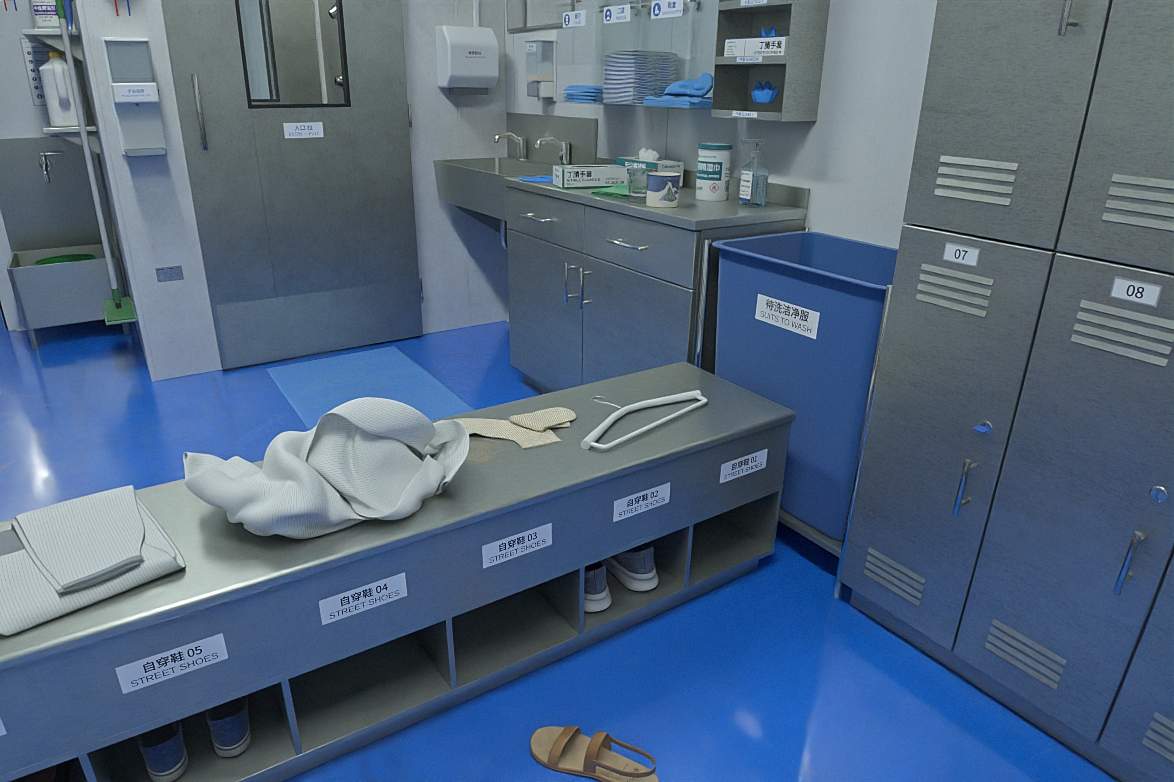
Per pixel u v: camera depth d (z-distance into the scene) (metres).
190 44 2.741
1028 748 1.407
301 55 4.157
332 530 1.251
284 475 1.215
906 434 1.535
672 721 1.471
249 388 3.042
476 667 1.500
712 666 1.616
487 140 3.585
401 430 1.318
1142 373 1.142
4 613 1.000
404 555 1.275
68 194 3.656
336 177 3.205
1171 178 1.057
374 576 1.255
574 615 1.596
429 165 3.465
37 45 3.396
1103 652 1.274
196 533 1.242
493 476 1.446
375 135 3.239
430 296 3.686
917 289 1.448
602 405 1.776
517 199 2.778
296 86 4.196
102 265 3.486
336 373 3.206
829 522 1.864
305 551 1.202
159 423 2.714
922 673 1.598
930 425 1.483
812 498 1.895
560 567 1.497
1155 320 1.111
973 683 1.565
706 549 1.901
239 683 1.175
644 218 2.151
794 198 2.221
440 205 3.560
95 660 1.033
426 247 3.590
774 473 1.803
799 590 1.867
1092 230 1.162
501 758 1.382
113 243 3.813
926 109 1.355
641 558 1.713
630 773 1.288
